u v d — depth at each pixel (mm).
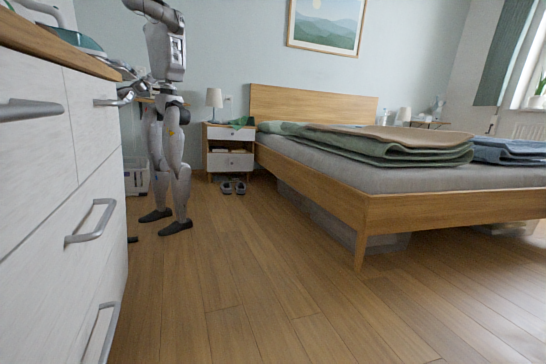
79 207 464
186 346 886
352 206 1325
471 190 1477
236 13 2679
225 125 2507
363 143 1456
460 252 1668
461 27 3748
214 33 2649
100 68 579
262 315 1025
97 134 595
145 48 2480
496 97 3284
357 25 3175
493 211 1558
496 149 1641
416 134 1792
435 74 3797
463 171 1505
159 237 1536
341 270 1352
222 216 1877
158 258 1338
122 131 2570
